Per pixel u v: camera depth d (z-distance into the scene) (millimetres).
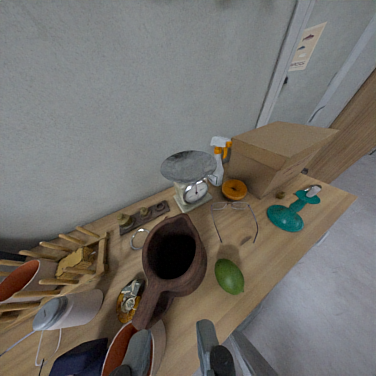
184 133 407
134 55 239
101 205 417
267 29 335
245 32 312
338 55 1911
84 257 303
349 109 1052
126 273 295
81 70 217
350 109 1047
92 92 241
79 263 291
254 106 496
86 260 304
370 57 812
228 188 421
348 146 1142
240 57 345
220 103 405
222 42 300
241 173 450
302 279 830
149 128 339
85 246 330
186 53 278
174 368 187
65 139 264
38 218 338
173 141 404
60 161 283
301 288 797
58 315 183
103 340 194
